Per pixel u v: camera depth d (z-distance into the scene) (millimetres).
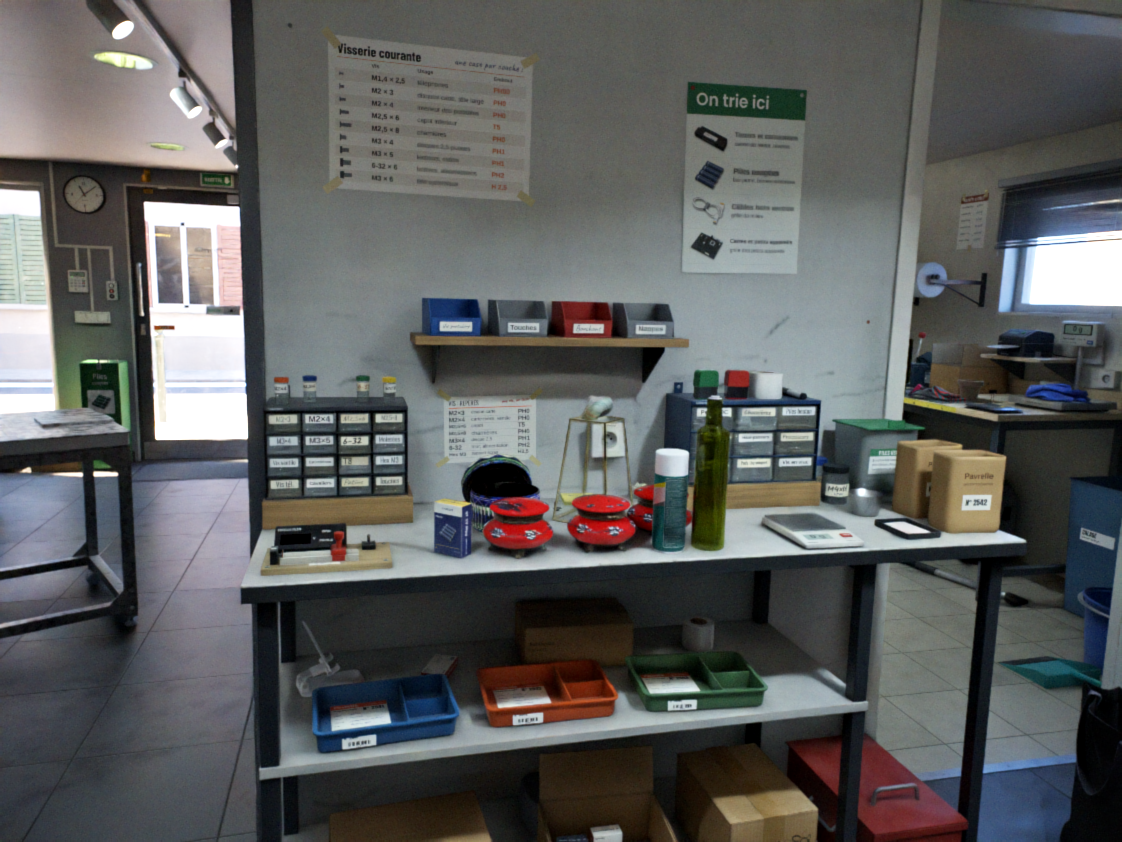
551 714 1528
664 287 1894
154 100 3851
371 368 1759
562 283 1834
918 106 1971
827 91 1921
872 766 1914
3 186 5916
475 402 1823
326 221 1694
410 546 1506
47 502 5084
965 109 3630
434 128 1715
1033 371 4304
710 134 1864
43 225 6010
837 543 1557
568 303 1832
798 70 1896
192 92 3666
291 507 1597
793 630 2117
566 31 1755
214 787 2232
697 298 1918
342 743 1420
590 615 1799
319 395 1741
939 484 1708
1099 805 1872
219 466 6179
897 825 1704
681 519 1496
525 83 1748
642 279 1878
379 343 1756
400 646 1867
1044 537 4251
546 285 1826
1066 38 2667
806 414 1861
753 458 2009
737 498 1833
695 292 1915
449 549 1454
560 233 1816
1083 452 4023
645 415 1930
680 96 1837
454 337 1643
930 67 1964
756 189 1910
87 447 3060
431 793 1938
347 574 1350
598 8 1765
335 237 1702
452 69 1708
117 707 2644
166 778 2270
